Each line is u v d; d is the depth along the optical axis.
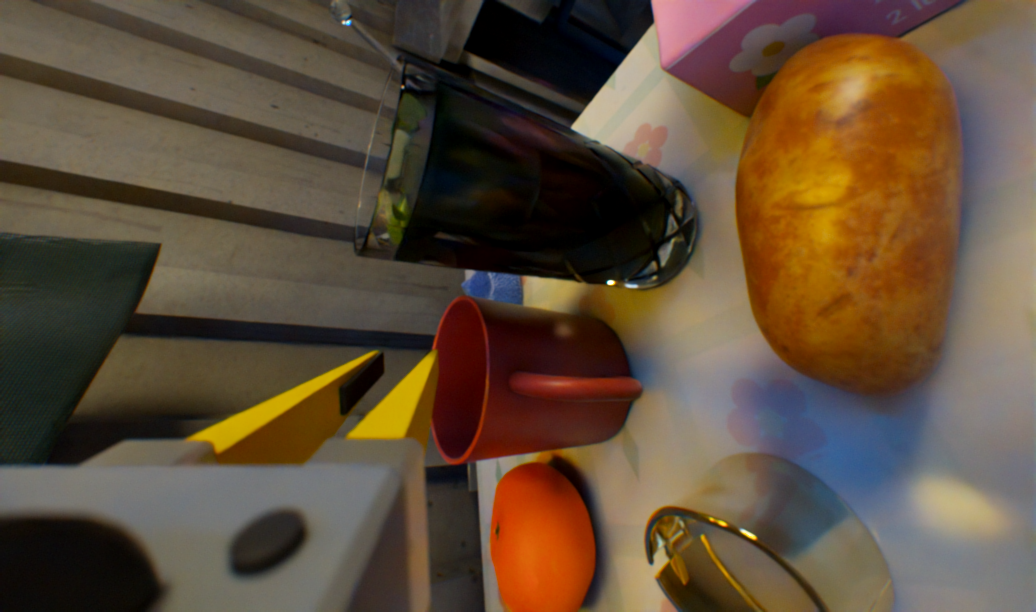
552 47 1.061
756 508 0.117
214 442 0.071
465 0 0.621
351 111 0.570
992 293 0.100
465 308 0.215
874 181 0.087
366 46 0.642
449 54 0.694
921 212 0.085
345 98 0.568
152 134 0.406
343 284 0.416
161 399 0.295
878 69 0.091
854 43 0.103
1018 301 0.097
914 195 0.085
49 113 0.369
